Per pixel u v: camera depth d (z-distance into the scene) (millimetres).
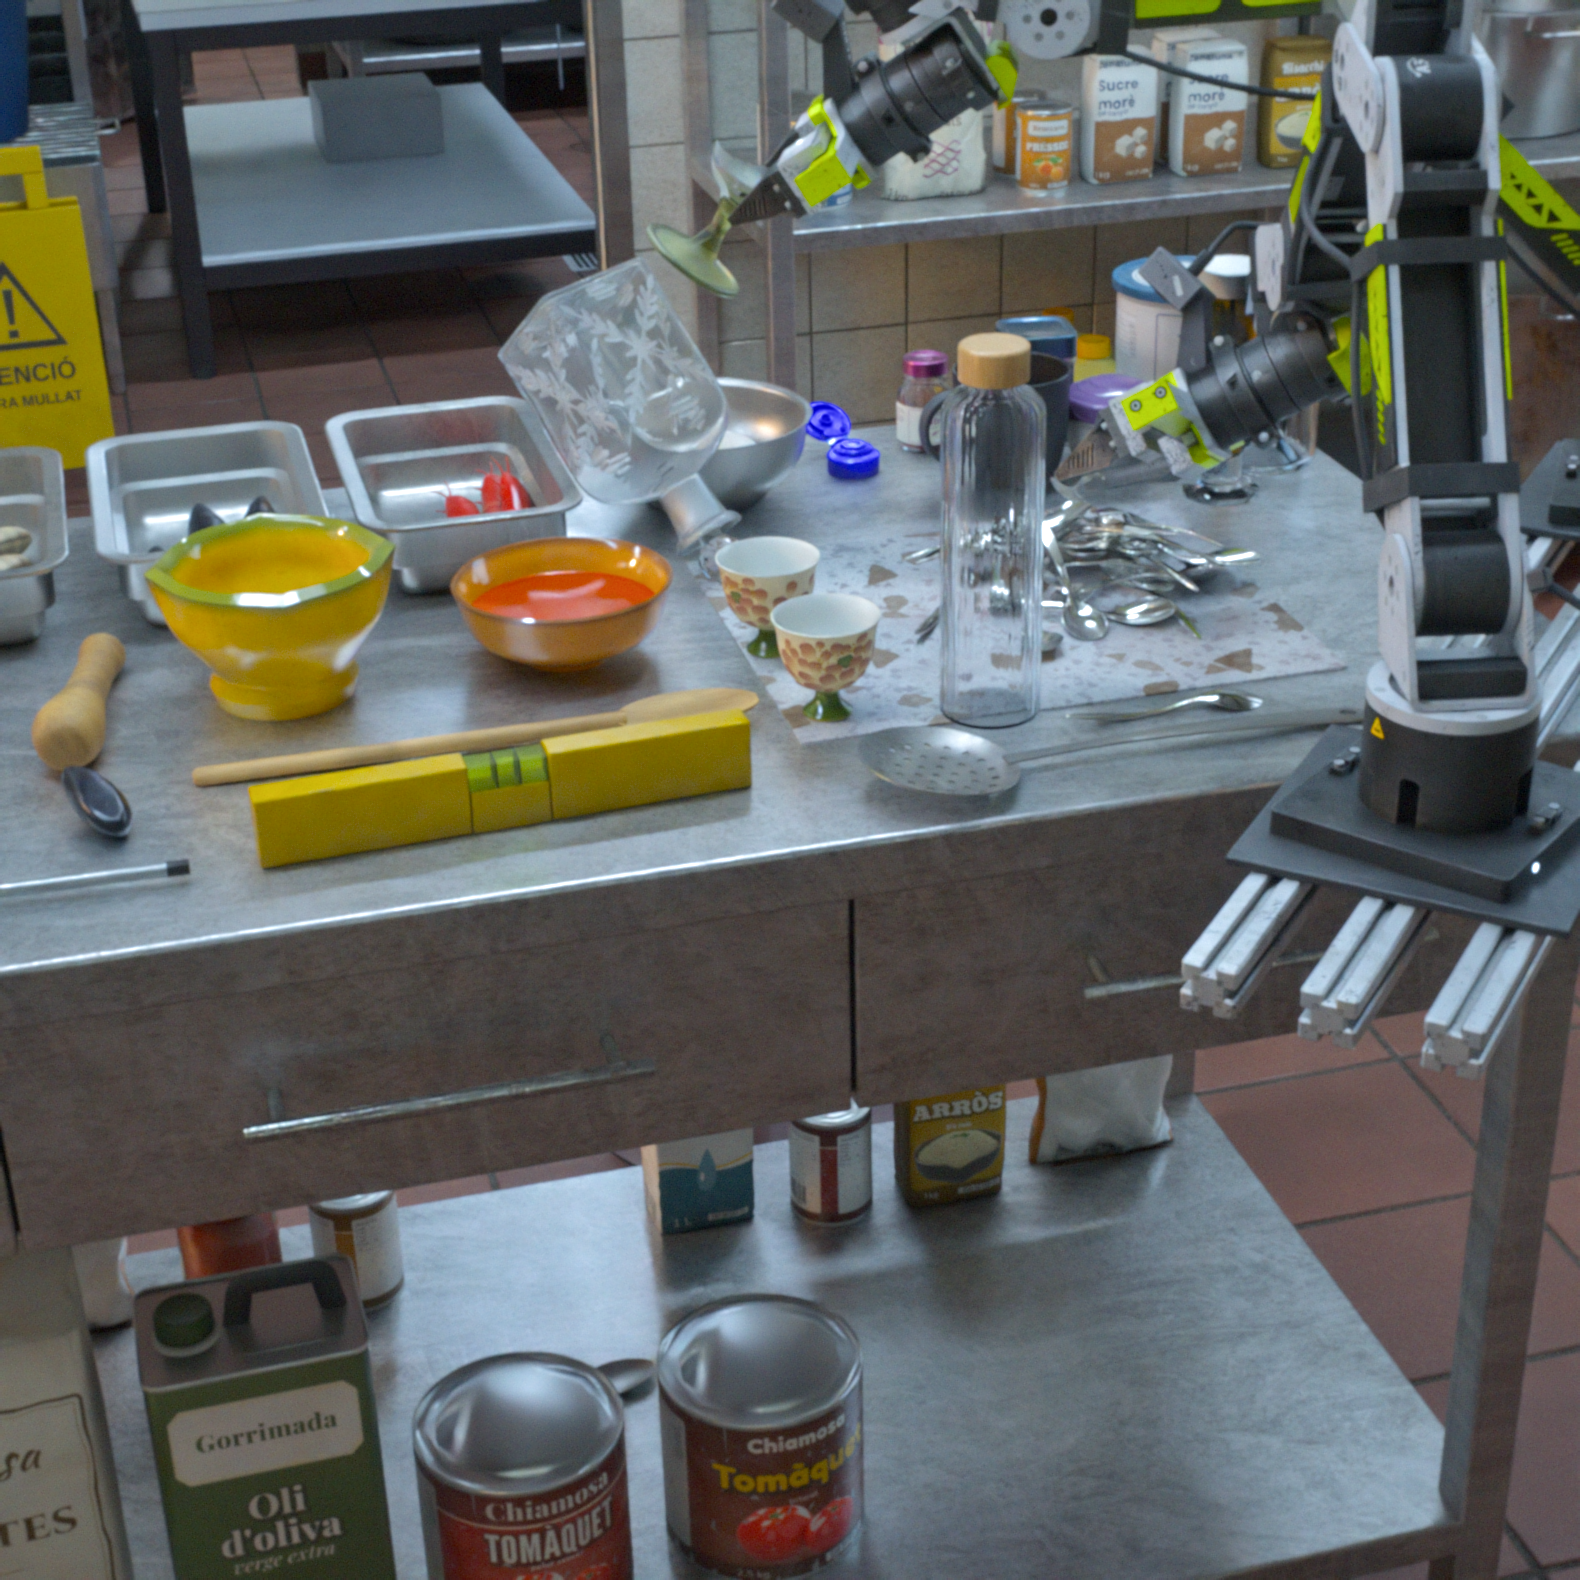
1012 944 1642
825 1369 1938
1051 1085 2383
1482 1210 1884
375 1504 1790
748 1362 1947
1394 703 1417
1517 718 1402
